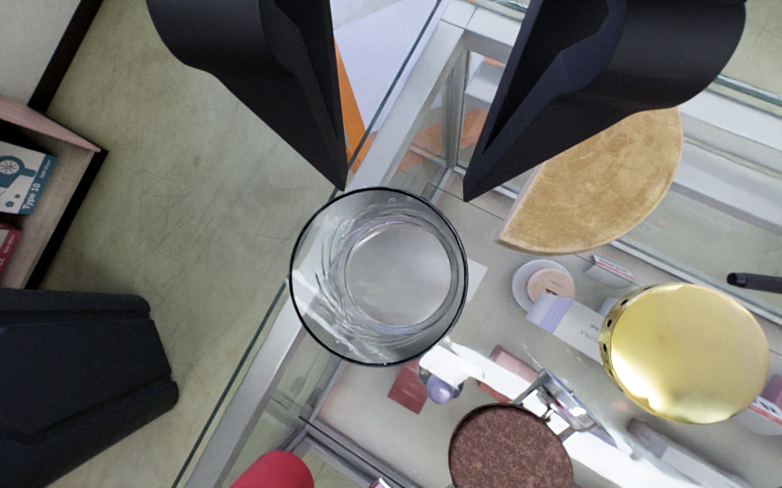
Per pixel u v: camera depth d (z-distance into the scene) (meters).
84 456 0.895
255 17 0.058
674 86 0.061
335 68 0.106
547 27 0.090
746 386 0.180
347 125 1.010
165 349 1.312
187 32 0.060
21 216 1.351
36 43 1.360
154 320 1.329
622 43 0.057
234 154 1.315
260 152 1.296
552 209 0.208
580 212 0.206
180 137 1.361
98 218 1.405
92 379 0.983
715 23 0.056
